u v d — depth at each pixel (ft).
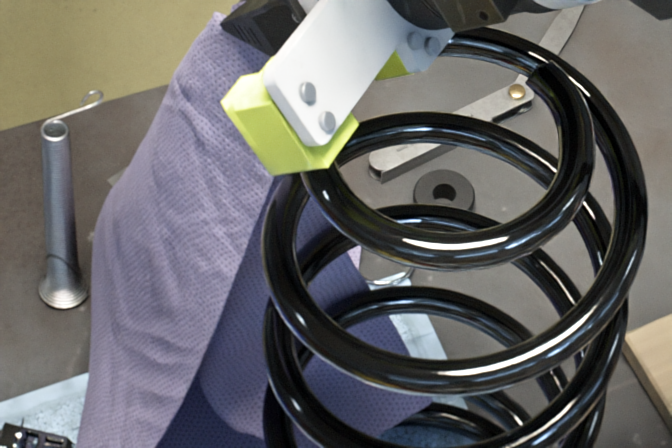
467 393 2.072
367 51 1.943
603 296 2.109
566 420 2.247
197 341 2.505
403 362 2.078
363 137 2.344
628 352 3.079
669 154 3.359
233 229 2.388
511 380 2.072
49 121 2.817
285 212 2.232
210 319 2.473
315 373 2.768
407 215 2.532
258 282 2.563
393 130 2.365
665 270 3.212
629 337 3.070
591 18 3.530
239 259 2.398
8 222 3.140
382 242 1.989
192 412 2.920
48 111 6.854
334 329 2.111
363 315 2.662
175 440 2.902
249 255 2.522
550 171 2.392
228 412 2.742
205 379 2.713
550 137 3.356
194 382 2.944
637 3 1.818
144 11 7.173
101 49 7.045
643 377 3.055
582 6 3.529
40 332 3.023
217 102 2.310
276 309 2.379
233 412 2.743
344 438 2.245
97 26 7.108
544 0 1.898
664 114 3.412
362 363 2.083
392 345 2.791
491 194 3.270
